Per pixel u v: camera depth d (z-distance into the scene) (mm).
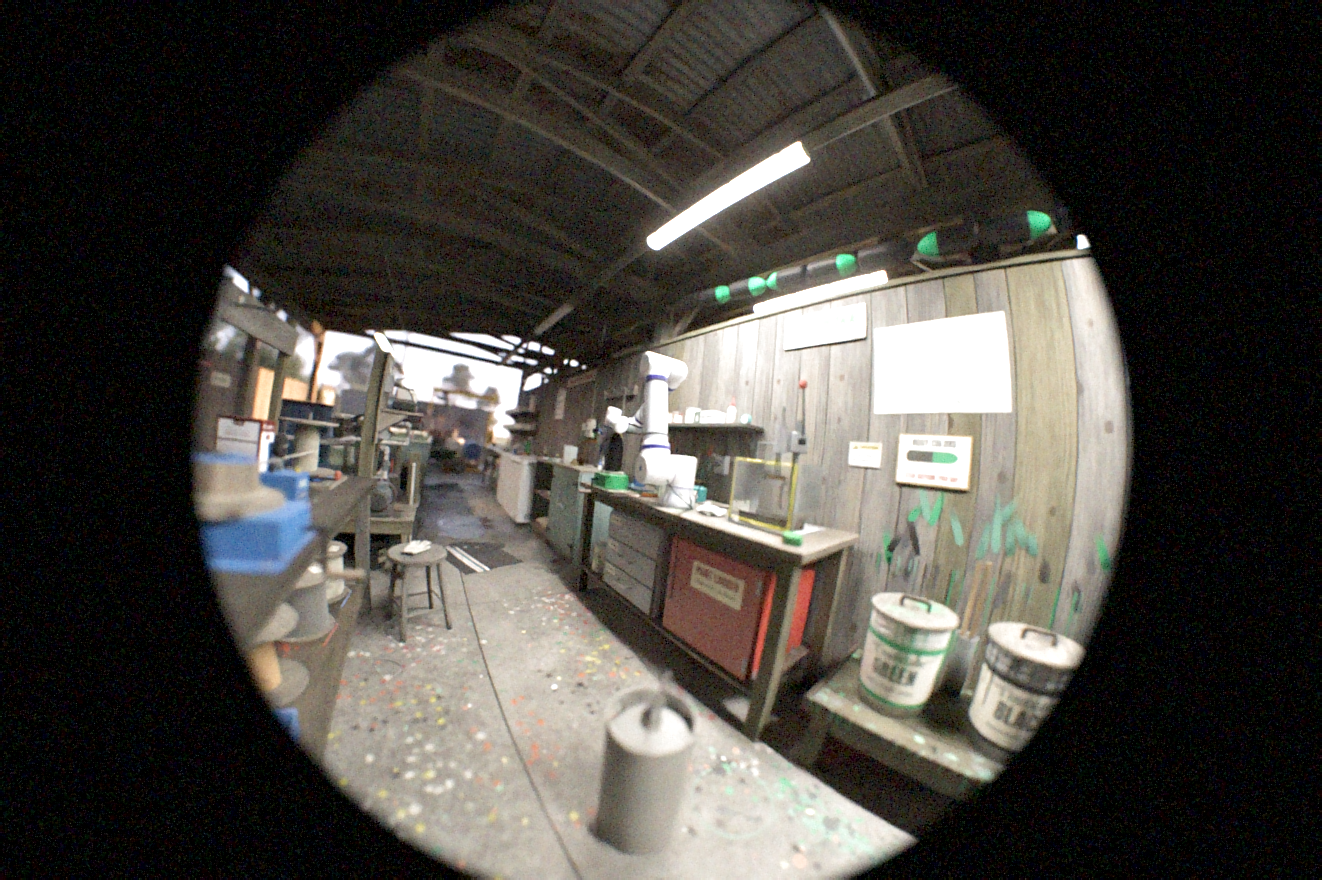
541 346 6316
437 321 6032
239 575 364
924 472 1220
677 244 3511
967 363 1106
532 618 1820
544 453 5126
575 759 890
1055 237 806
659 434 1682
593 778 822
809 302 1745
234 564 378
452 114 1566
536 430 5623
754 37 1195
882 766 853
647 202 2972
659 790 579
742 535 1214
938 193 1176
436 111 1499
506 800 674
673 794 600
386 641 1245
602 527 2937
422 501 4153
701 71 1463
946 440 1159
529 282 4796
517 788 726
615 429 2146
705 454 2315
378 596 1604
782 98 1638
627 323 3487
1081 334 746
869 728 767
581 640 1679
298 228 2017
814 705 921
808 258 1808
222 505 385
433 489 5107
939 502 1163
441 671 1173
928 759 607
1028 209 1611
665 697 809
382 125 1467
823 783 817
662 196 1763
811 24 1034
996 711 591
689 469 1725
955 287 1141
